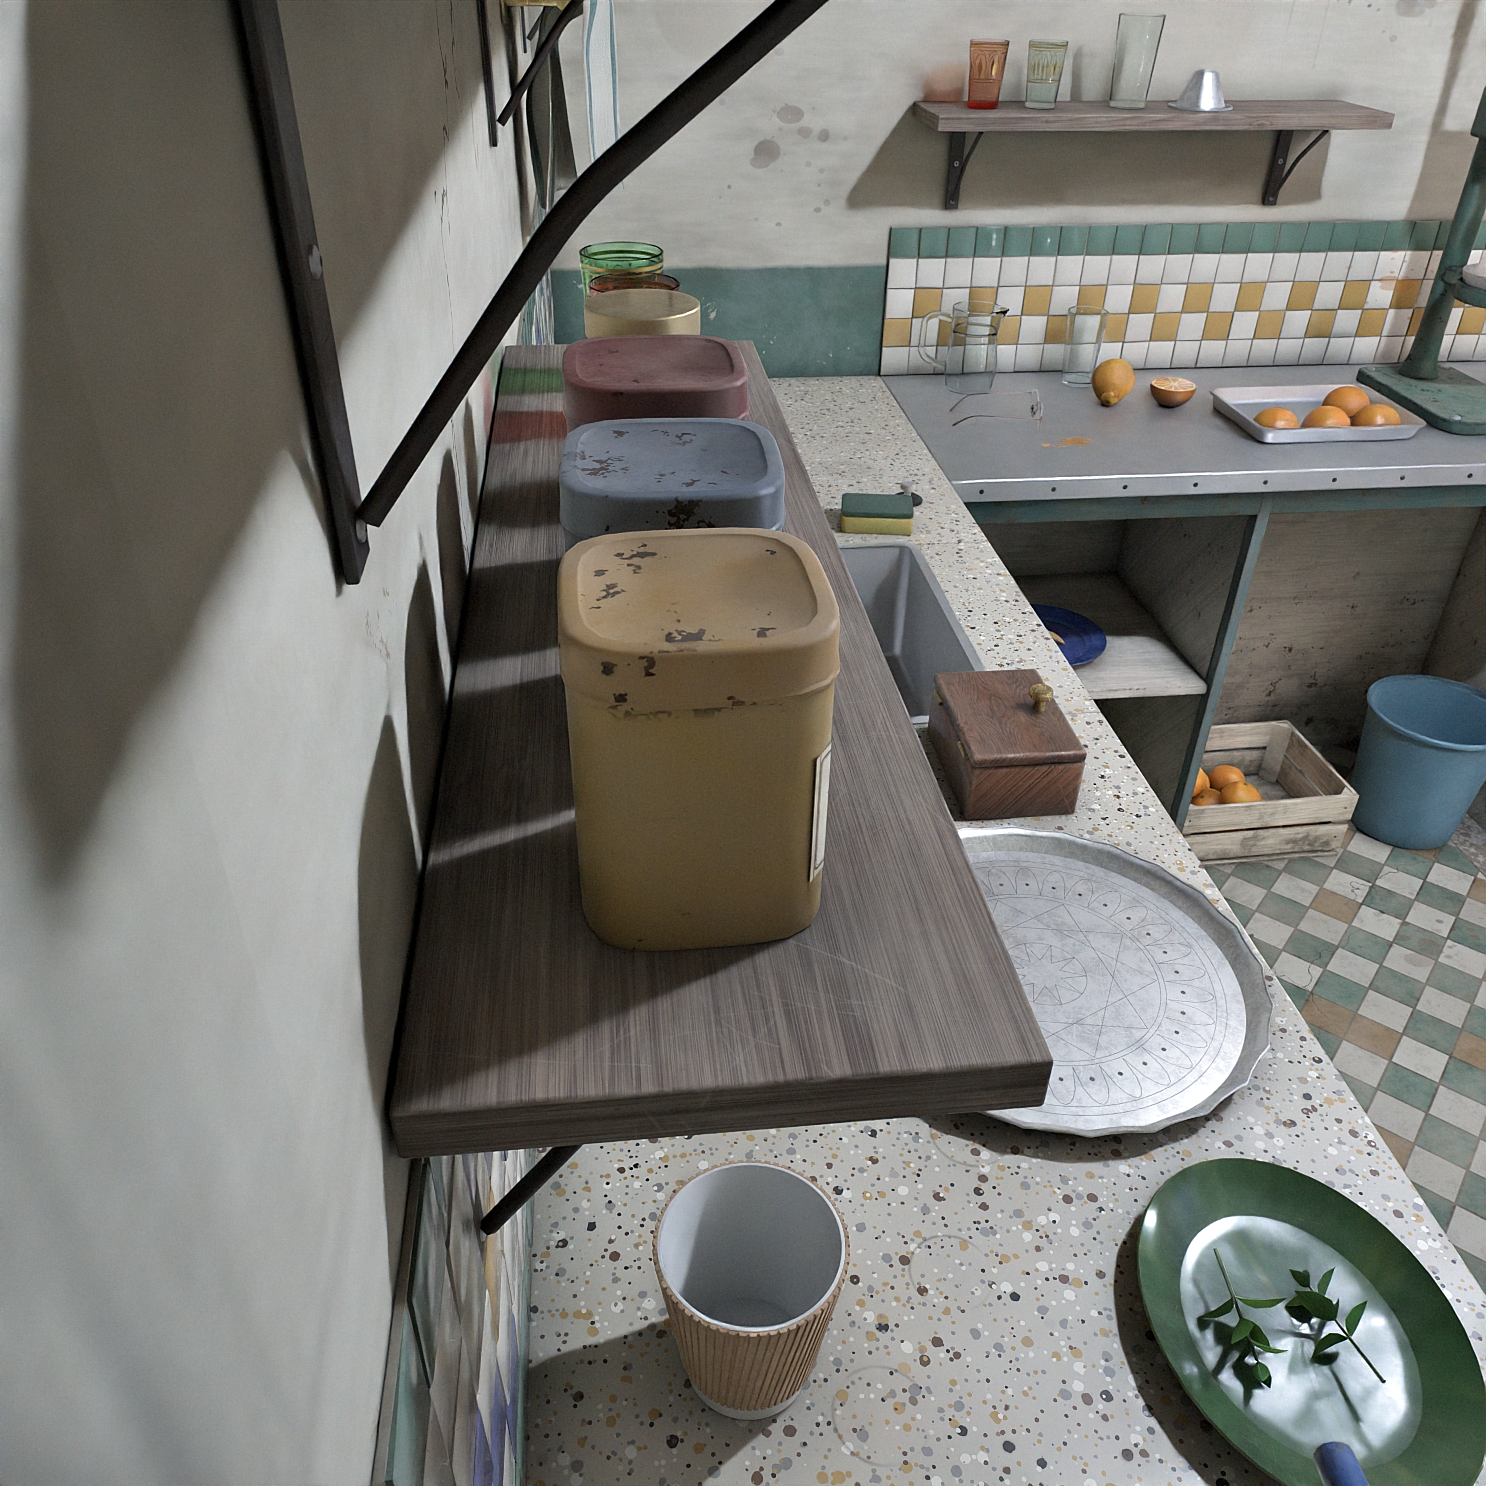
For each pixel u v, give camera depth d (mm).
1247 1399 683
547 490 734
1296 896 2347
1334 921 2289
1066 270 2136
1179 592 2191
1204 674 2115
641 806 374
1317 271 2183
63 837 162
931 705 1221
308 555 303
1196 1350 705
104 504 181
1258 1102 861
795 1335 612
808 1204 677
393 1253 362
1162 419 2029
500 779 490
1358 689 2701
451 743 510
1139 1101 855
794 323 2143
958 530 1655
